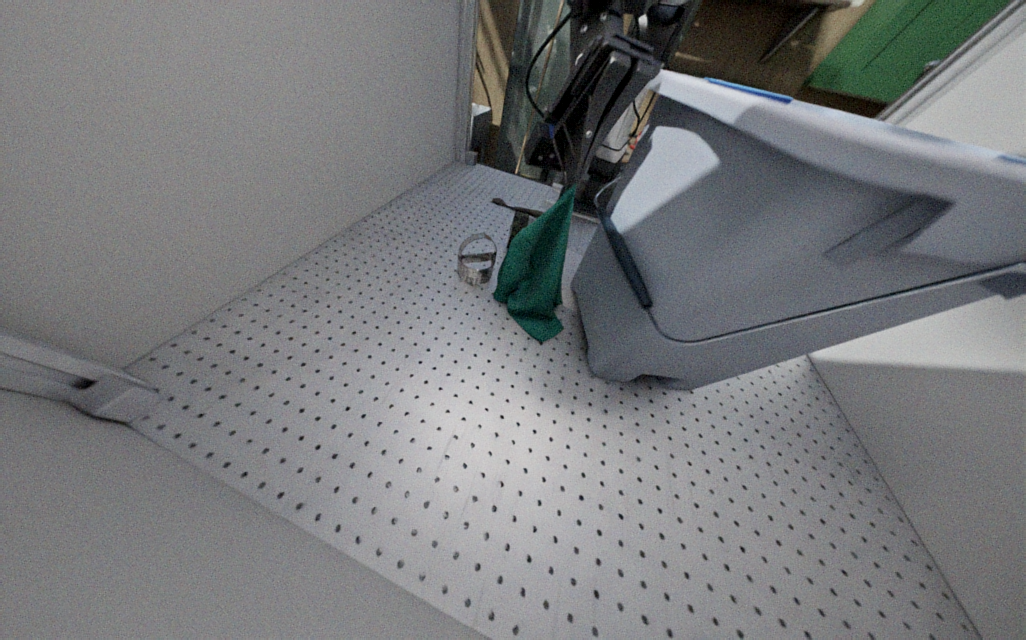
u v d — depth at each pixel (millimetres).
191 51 255
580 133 277
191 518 167
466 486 275
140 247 274
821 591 263
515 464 297
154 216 275
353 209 538
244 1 276
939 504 307
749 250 175
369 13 408
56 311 240
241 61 292
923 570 289
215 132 294
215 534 163
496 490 277
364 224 561
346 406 310
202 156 292
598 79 233
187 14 244
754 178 170
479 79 1746
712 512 295
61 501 128
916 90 469
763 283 189
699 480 316
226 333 348
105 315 270
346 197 508
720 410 387
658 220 265
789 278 183
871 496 336
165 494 179
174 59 247
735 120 167
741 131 183
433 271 495
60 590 90
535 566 242
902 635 250
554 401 355
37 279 224
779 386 436
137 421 269
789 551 281
